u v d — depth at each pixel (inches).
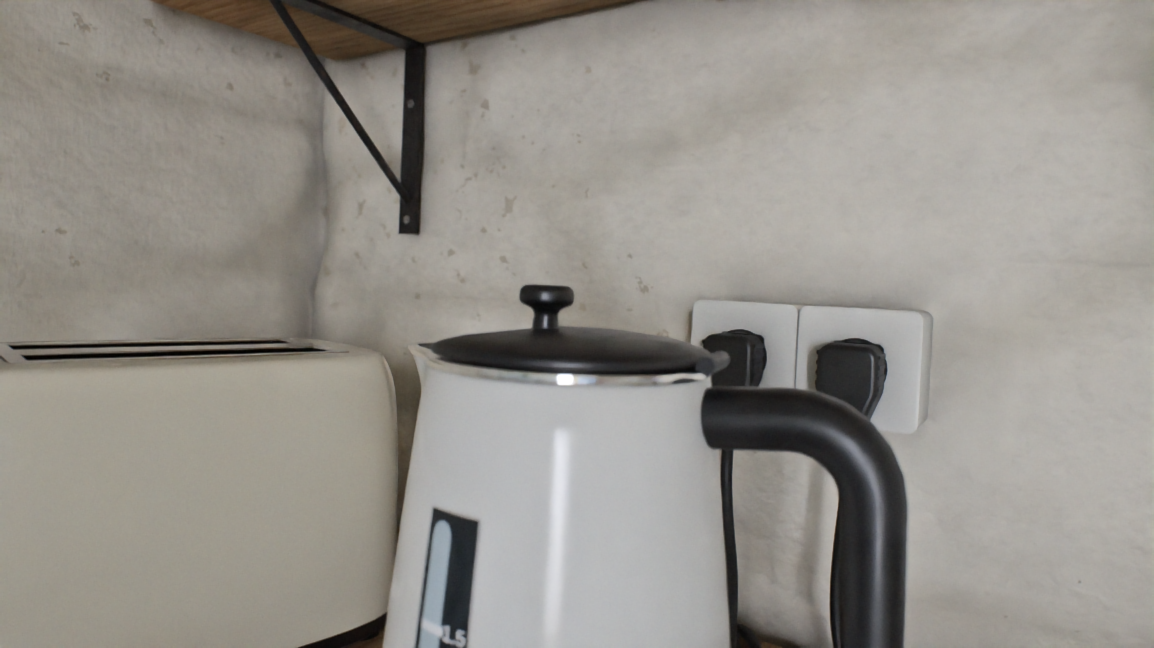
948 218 17.62
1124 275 15.82
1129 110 15.81
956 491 17.29
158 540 14.40
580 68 23.72
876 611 9.64
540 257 24.62
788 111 20.01
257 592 15.90
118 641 13.92
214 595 15.22
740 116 20.99
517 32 25.21
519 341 10.23
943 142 17.71
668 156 22.13
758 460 20.02
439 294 27.56
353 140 29.89
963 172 17.45
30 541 12.97
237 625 15.58
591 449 9.48
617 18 22.93
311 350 19.53
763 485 19.93
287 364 16.57
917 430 17.81
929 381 17.59
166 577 14.51
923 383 16.68
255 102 28.61
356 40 27.09
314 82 30.76
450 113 27.29
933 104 17.85
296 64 29.95
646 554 9.61
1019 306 16.92
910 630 18.01
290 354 17.55
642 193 22.36
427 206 27.51
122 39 24.03
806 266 19.50
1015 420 16.63
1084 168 16.06
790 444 10.17
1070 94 16.39
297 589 16.58
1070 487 15.97
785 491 19.59
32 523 12.98
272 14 24.51
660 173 22.09
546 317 11.86
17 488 12.85
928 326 16.92
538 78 24.68
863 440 9.78
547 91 24.47
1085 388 15.86
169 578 14.56
